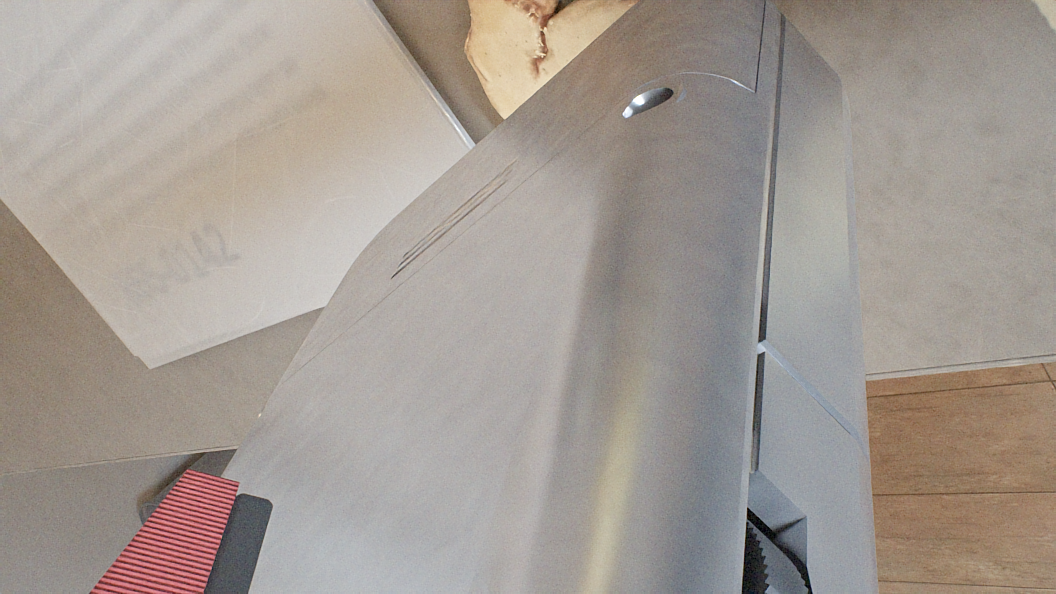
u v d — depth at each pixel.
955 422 1.488
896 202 0.210
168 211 0.351
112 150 0.347
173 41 0.296
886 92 0.198
